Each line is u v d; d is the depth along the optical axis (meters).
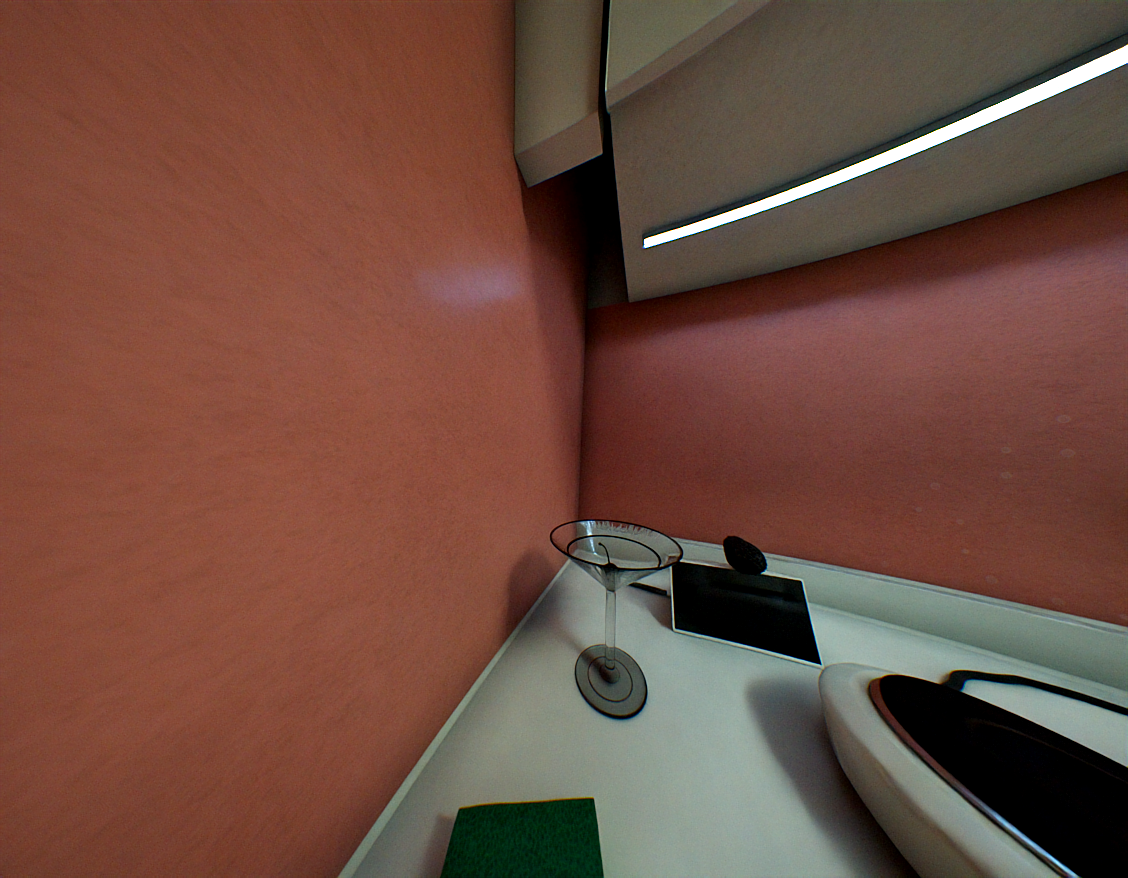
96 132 0.084
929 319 0.387
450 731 0.201
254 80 0.109
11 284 0.074
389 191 0.150
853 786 0.183
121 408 0.083
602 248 0.575
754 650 0.294
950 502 0.371
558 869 0.132
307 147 0.120
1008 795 0.151
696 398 0.480
